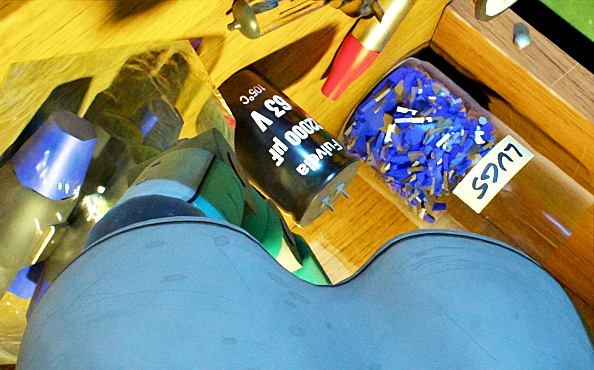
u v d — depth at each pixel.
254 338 0.133
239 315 0.136
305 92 0.583
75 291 0.146
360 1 0.426
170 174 0.191
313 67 0.562
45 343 0.142
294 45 0.515
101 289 0.143
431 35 0.714
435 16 0.686
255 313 0.137
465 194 0.656
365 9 0.431
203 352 0.130
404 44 0.675
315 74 0.574
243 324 0.134
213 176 0.202
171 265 0.143
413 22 0.655
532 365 0.138
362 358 0.139
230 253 0.146
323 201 0.473
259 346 0.132
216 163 0.214
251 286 0.141
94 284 0.144
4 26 0.311
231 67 0.470
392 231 0.809
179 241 0.148
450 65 0.723
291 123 0.469
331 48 0.563
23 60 0.331
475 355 0.138
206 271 0.142
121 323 0.136
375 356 0.140
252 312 0.137
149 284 0.140
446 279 0.144
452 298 0.142
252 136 0.468
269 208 0.251
